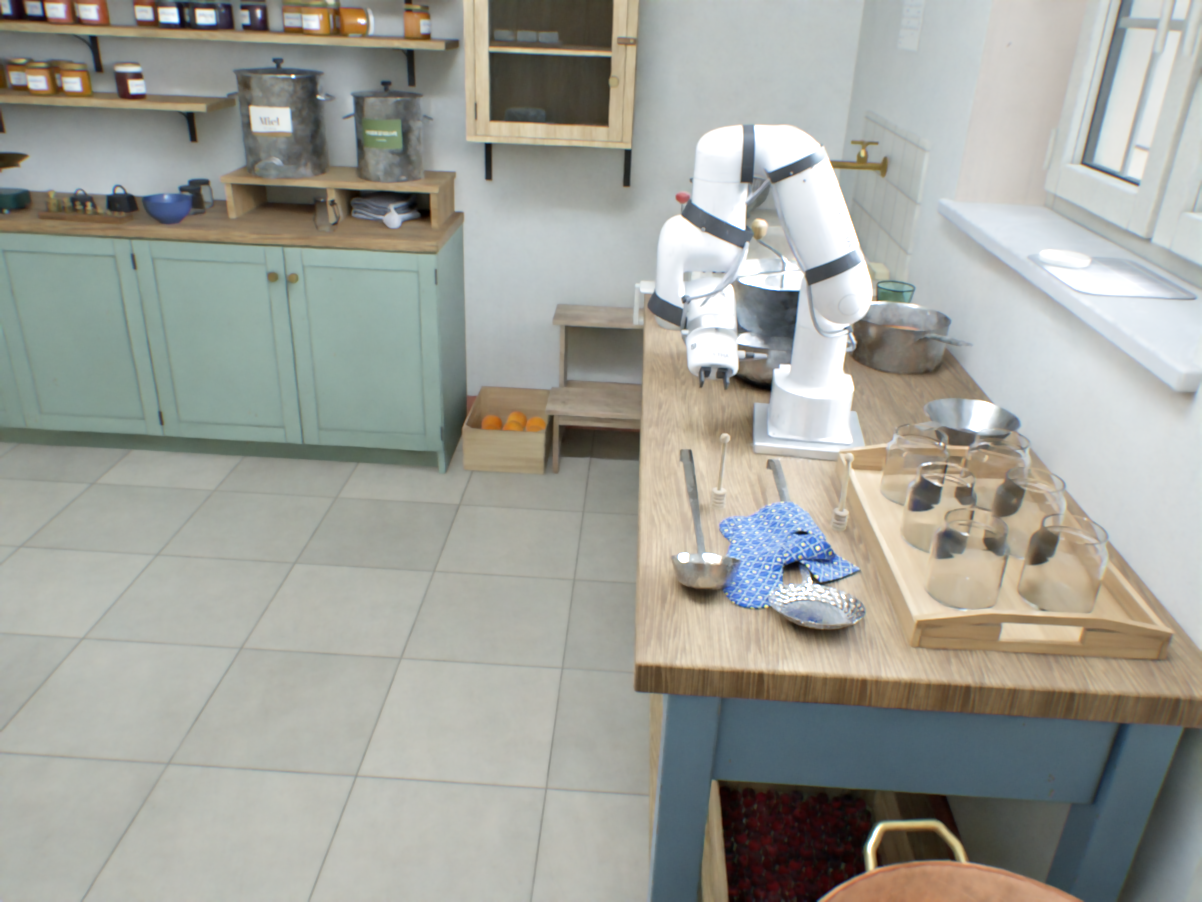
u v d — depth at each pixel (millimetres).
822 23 3045
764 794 1728
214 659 2351
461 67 3154
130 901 1728
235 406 3210
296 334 3082
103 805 1925
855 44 3066
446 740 2128
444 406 3217
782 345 1878
